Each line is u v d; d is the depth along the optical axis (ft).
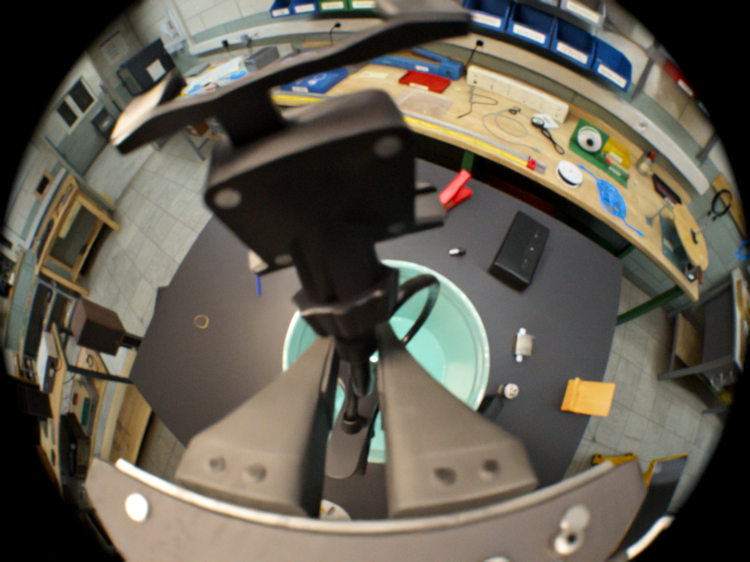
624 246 4.229
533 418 1.908
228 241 2.744
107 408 4.904
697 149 1.327
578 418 1.831
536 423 1.889
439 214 0.294
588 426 3.975
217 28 3.716
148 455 4.450
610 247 4.097
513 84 2.728
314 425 0.202
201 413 2.158
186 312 2.520
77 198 4.647
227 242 2.741
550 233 2.434
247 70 3.919
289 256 0.231
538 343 2.112
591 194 2.367
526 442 1.846
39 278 3.992
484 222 2.531
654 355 4.119
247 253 2.663
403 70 3.356
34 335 4.305
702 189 1.610
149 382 2.293
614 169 2.392
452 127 2.775
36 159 2.525
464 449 0.166
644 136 2.056
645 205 2.269
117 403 4.502
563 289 2.237
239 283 2.560
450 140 2.778
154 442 4.580
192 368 2.314
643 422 3.642
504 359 2.107
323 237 0.202
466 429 0.184
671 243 2.031
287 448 0.170
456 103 2.962
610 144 2.629
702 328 3.360
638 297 4.660
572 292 2.217
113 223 6.648
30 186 2.732
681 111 1.175
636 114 1.893
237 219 0.167
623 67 1.414
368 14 2.923
